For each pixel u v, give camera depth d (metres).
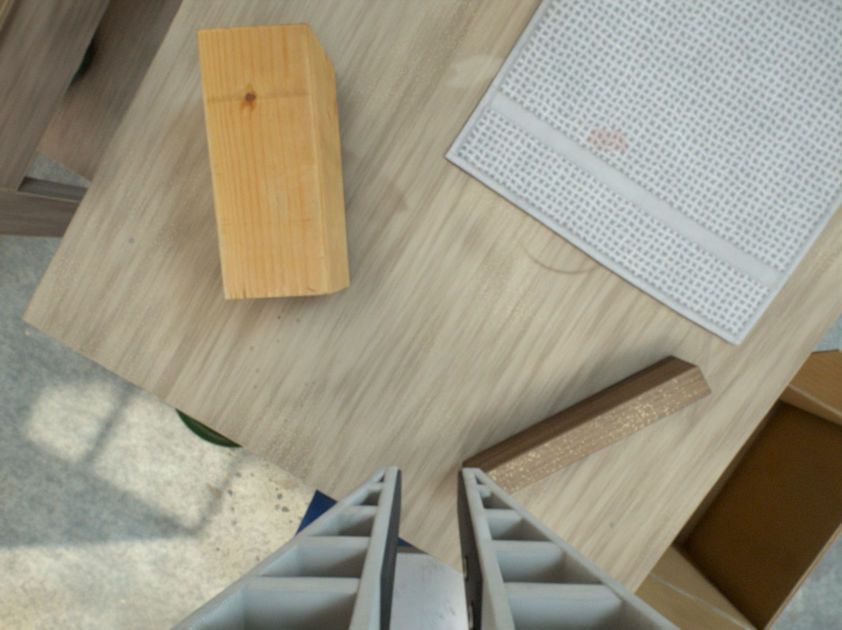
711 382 0.448
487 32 0.412
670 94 0.414
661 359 0.446
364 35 0.414
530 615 0.060
